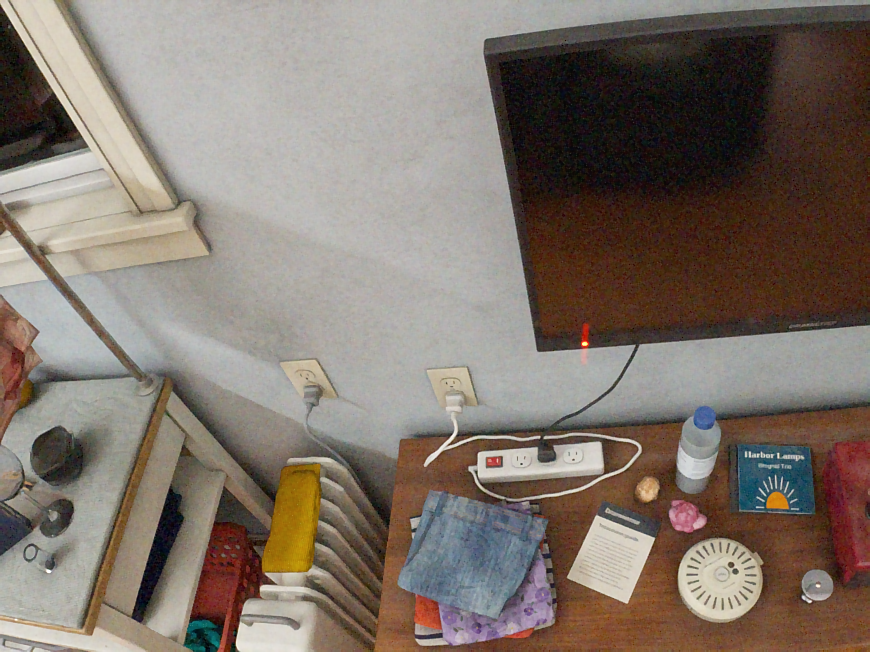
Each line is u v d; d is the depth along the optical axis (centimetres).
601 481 111.6
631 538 103.7
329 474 132.1
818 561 93.3
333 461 128.6
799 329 79.3
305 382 117.4
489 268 92.4
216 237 91.7
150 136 78.6
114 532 97.4
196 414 130.9
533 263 74.6
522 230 71.1
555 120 60.0
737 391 110.2
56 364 121.7
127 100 74.6
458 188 82.0
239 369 116.9
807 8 50.2
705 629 91.7
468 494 115.9
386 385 116.8
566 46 54.2
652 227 68.9
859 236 66.4
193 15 65.8
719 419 113.5
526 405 118.2
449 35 66.2
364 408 123.3
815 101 54.8
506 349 106.2
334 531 122.1
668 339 83.0
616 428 117.4
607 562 102.2
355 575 129.8
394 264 93.3
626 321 80.9
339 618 123.4
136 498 105.9
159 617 114.8
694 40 52.2
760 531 98.9
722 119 57.8
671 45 52.8
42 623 89.2
